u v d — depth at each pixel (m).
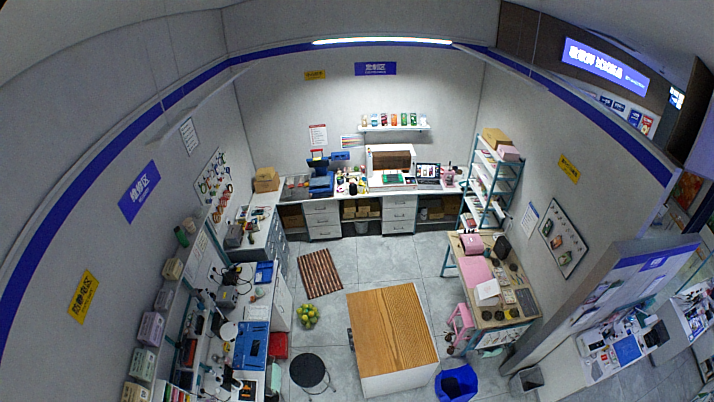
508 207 2.807
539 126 2.021
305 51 2.473
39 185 0.487
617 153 1.215
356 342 2.123
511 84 2.291
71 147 0.659
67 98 0.542
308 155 3.512
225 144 2.572
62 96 0.503
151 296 1.376
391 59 2.654
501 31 2.326
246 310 2.293
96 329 0.841
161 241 1.536
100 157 0.891
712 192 1.036
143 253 1.330
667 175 0.848
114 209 1.054
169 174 1.616
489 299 2.276
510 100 2.391
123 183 1.119
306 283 3.420
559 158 1.843
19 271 0.382
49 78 0.374
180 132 1.694
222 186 2.528
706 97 0.540
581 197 1.654
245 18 2.026
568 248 1.848
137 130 1.181
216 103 2.256
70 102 0.571
